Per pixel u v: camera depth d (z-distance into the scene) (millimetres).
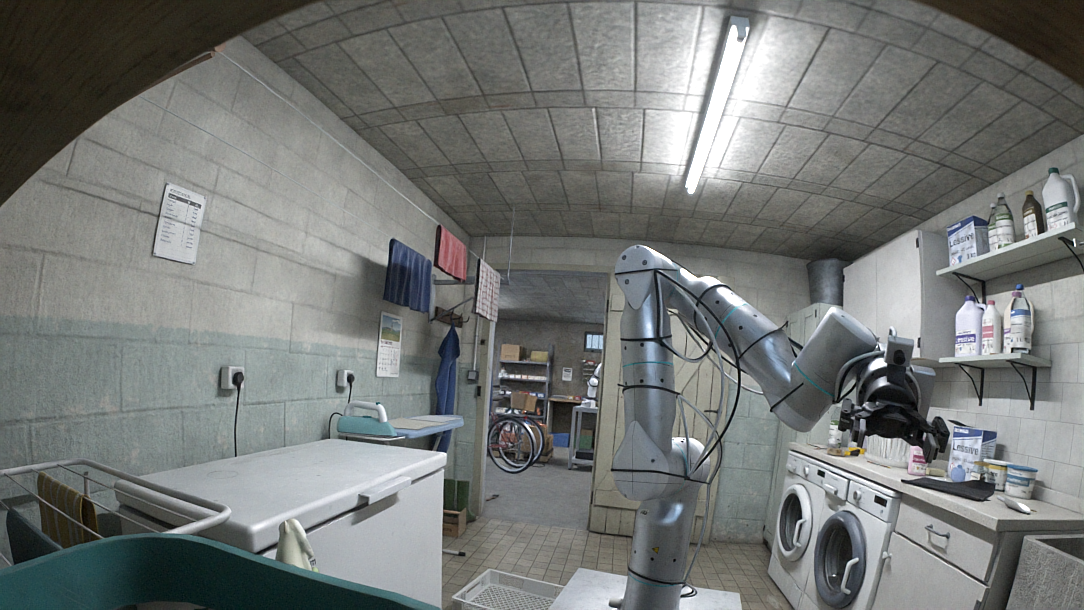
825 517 1930
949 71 746
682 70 1199
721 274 3103
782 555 2419
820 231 2370
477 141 1864
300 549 429
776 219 2355
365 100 1464
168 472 932
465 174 2245
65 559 231
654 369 820
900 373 458
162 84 742
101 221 714
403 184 2253
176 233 964
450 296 3182
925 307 1562
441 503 1646
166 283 975
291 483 1009
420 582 1486
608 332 3239
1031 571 682
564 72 1301
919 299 1576
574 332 8241
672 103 1414
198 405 1165
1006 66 588
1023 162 942
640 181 2177
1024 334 1009
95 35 64
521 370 8474
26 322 566
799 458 2362
